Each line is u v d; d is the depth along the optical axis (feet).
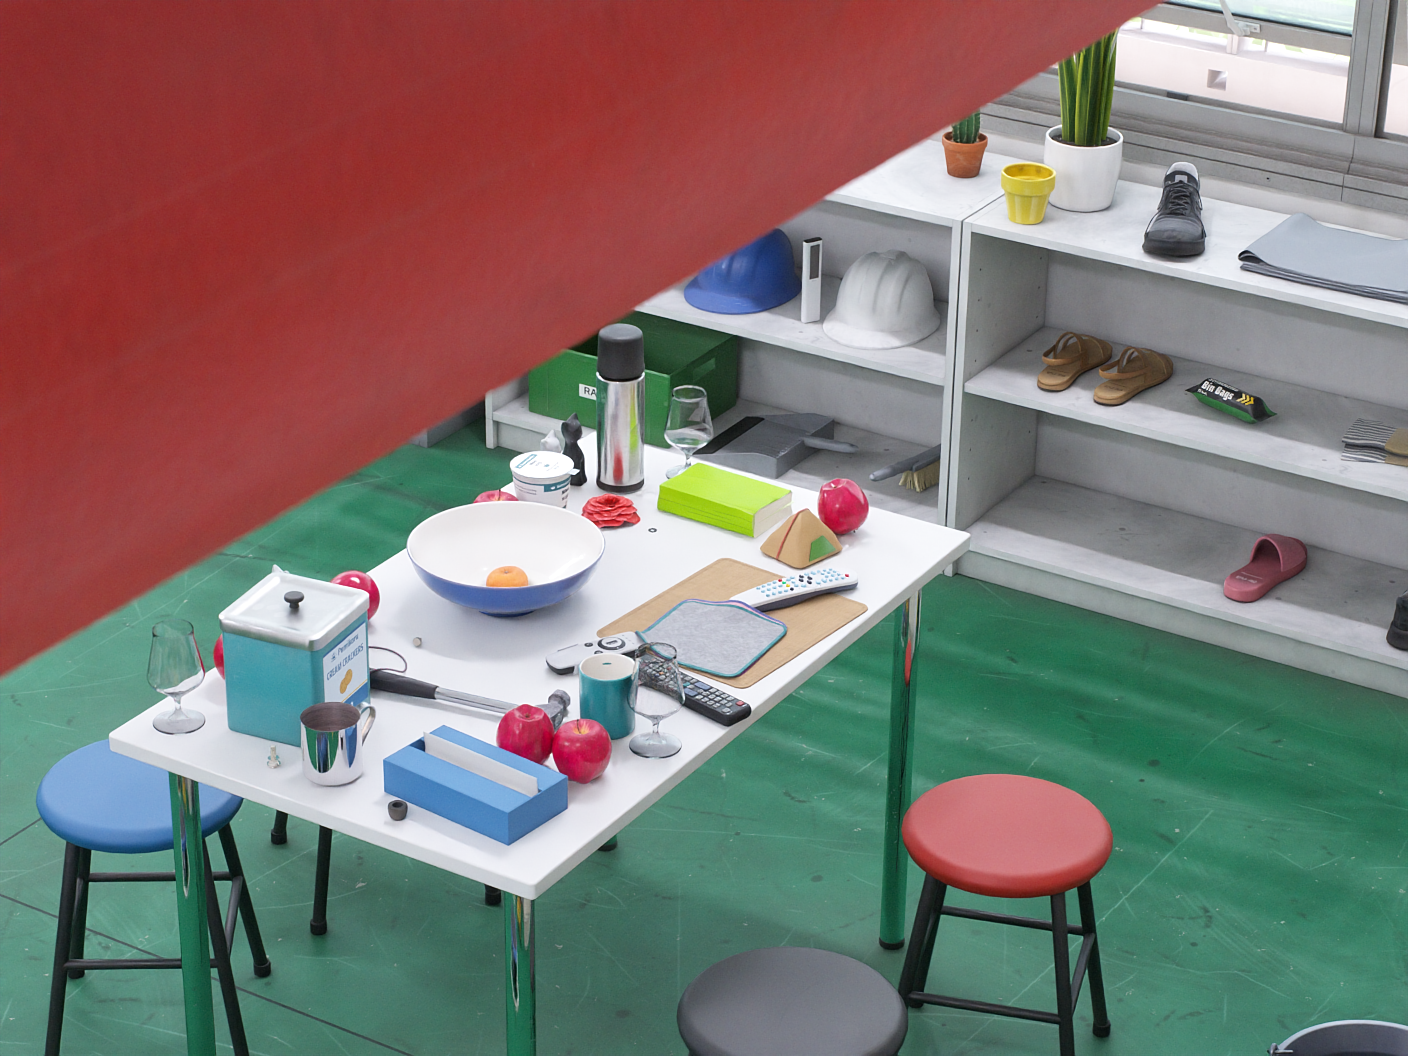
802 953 14.453
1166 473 21.332
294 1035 16.348
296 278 0.606
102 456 0.576
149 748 14.124
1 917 17.293
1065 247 19.708
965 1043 16.368
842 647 15.178
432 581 15.025
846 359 20.922
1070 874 15.139
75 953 16.693
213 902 15.636
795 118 0.773
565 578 14.973
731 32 0.725
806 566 15.789
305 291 0.611
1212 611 20.139
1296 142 20.197
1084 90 19.936
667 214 0.735
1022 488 21.679
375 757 14.080
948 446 20.730
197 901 14.647
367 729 13.992
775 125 0.765
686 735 14.293
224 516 0.643
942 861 15.198
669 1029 16.442
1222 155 20.362
